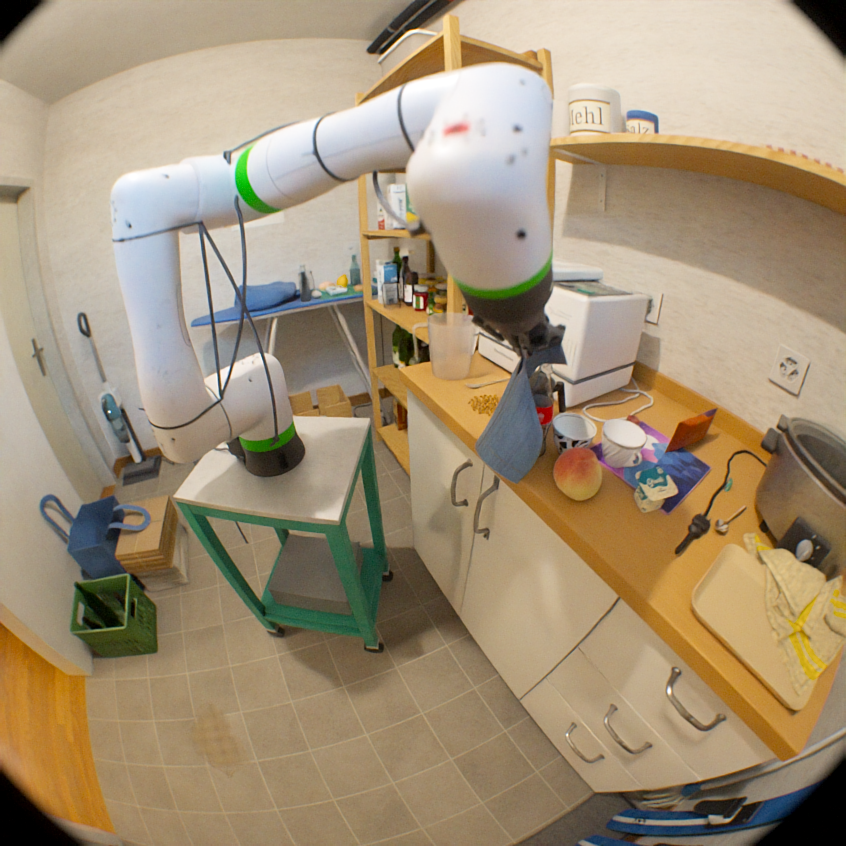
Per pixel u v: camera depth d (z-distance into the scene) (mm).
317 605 963
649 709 336
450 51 588
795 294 397
